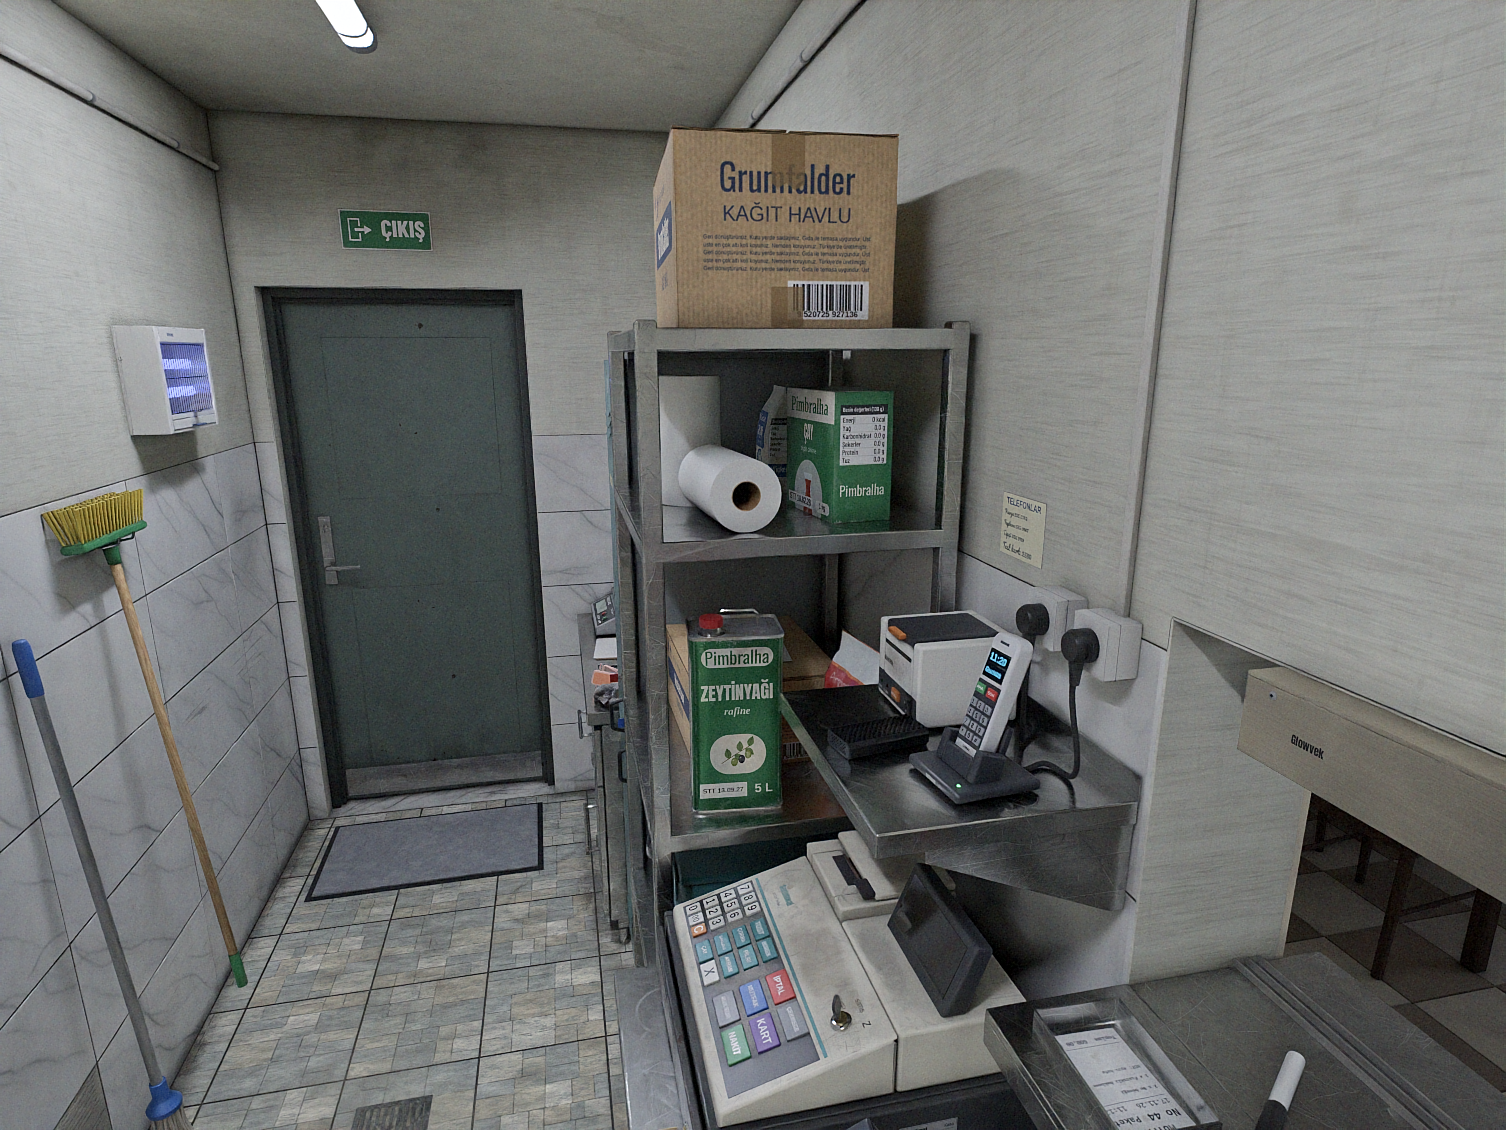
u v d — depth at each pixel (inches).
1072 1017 36.05
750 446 71.63
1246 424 30.53
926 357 56.32
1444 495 23.84
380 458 130.40
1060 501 42.18
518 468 135.23
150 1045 75.34
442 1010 96.97
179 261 100.64
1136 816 37.84
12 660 66.25
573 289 126.20
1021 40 43.18
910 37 55.87
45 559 71.23
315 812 136.57
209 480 105.57
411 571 135.46
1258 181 29.40
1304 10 27.26
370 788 142.37
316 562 132.07
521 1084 87.09
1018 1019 36.94
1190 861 38.12
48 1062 67.73
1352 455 26.53
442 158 118.47
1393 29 24.48
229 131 112.41
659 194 56.33
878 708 47.36
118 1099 77.32
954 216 51.33
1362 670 26.62
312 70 96.30
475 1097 85.67
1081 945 42.65
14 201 69.91
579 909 114.51
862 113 64.91
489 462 133.98
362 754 140.76
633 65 95.10
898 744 42.02
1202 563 33.03
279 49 89.65
